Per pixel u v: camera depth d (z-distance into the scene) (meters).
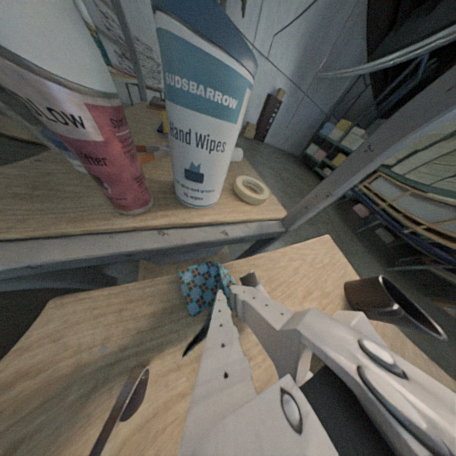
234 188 0.304
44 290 0.507
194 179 0.162
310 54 3.303
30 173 0.149
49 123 0.069
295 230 1.632
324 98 4.553
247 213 0.263
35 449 0.061
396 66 4.115
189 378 0.088
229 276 0.147
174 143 0.130
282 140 6.150
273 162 3.668
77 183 0.166
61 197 0.144
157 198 0.204
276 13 2.622
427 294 1.958
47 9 0.052
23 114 1.290
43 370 0.070
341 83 4.181
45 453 0.061
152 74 1.458
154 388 0.078
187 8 0.056
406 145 0.116
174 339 0.103
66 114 0.066
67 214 0.134
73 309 0.089
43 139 0.616
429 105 0.097
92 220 0.142
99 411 0.068
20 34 0.050
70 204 0.143
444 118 0.097
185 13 0.057
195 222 0.201
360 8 3.034
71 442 0.063
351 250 1.909
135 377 0.066
